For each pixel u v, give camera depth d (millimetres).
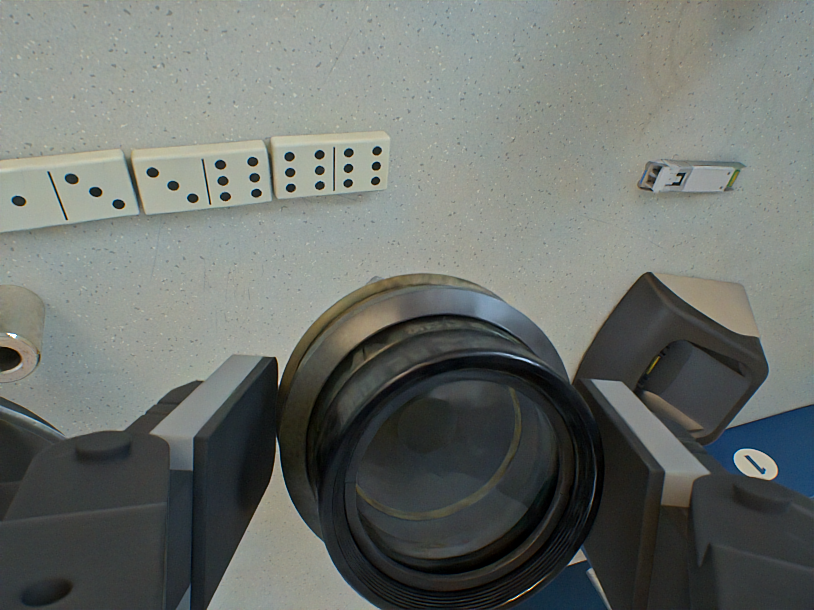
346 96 266
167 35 232
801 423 540
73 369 300
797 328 482
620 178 341
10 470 317
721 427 402
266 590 456
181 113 249
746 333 390
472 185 312
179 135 253
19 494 60
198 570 79
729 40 313
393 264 324
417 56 266
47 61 226
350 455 85
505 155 308
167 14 229
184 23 232
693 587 58
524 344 103
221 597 443
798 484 496
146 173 249
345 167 274
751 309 412
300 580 463
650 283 385
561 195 334
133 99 241
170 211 261
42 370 295
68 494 60
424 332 92
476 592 94
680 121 332
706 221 382
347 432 82
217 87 247
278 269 304
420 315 97
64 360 295
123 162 245
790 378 522
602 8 281
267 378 105
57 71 228
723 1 300
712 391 400
